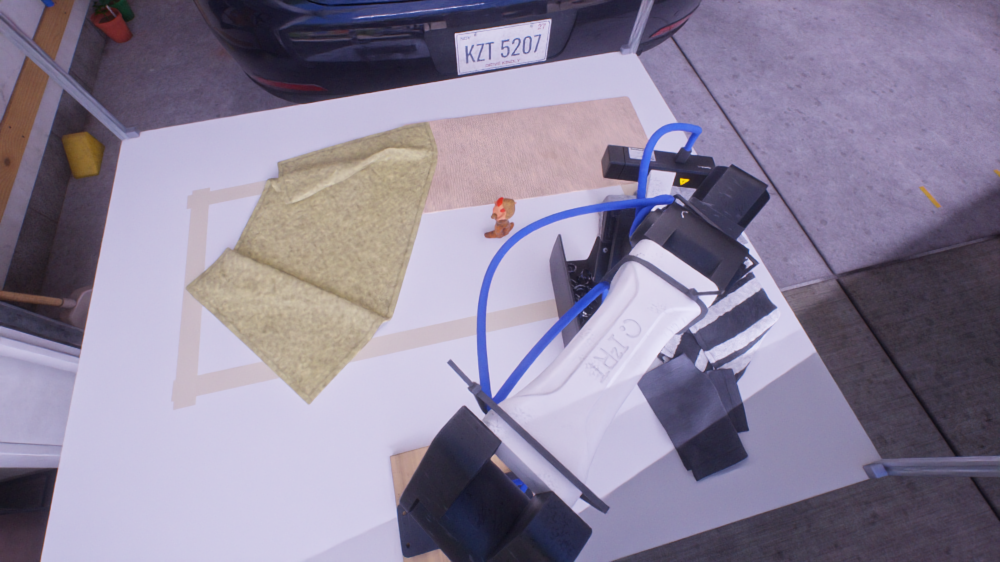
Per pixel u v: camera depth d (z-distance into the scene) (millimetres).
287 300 753
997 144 1924
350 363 714
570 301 650
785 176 1832
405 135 939
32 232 1585
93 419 671
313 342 726
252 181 887
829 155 1887
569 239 827
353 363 714
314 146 932
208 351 722
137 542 597
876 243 1681
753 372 711
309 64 1259
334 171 873
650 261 290
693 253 302
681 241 305
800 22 2321
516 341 733
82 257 1631
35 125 1691
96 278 783
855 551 1212
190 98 2027
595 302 748
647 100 1003
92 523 607
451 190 876
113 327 740
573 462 219
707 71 2134
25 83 1667
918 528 1239
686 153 444
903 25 2315
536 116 973
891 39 2259
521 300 768
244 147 930
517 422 228
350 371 708
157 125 1946
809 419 677
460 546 250
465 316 754
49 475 1291
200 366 710
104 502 619
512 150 926
